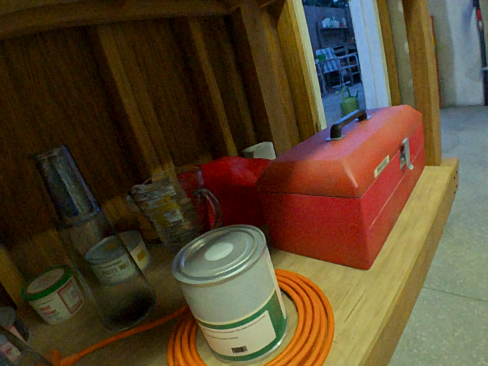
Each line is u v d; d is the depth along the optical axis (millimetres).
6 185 560
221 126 901
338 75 5830
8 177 562
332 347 289
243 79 1062
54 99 622
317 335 309
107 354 353
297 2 1113
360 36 1857
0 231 553
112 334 389
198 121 927
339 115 2759
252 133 1114
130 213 780
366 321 308
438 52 1864
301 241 443
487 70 1703
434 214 478
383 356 324
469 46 1715
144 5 634
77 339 392
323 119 1308
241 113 1065
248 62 877
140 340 366
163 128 838
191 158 916
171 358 318
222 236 337
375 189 383
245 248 297
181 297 436
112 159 735
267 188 440
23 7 412
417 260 405
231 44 1009
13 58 546
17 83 559
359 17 1793
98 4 558
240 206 619
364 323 306
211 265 283
